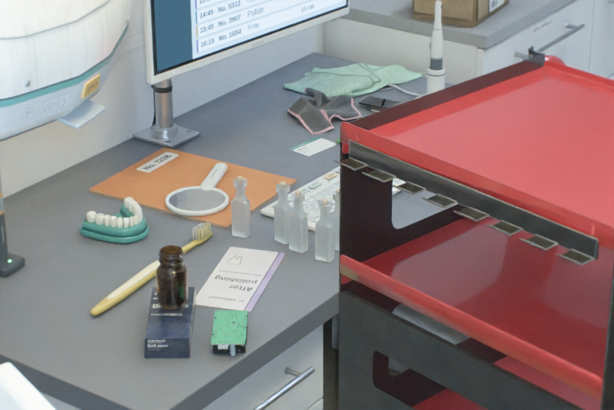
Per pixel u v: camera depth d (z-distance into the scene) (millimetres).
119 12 1146
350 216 1979
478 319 1822
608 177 1810
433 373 1914
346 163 1891
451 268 2007
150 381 2161
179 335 2212
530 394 1791
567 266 2011
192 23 2626
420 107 2010
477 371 1850
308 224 2612
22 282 2442
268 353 2274
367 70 3299
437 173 1802
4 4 1024
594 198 1755
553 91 2080
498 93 2074
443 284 1965
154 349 2213
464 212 1757
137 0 2924
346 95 3193
